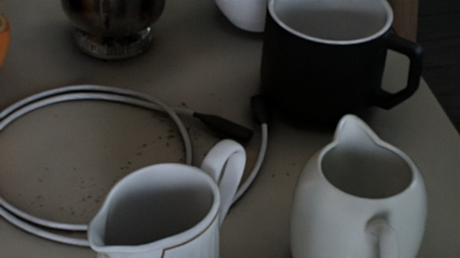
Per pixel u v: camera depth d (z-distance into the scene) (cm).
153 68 92.8
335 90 85.5
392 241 67.5
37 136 85.3
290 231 74.3
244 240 78.5
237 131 85.9
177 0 100.7
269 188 82.7
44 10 98.0
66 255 76.2
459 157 87.0
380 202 70.0
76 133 85.9
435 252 79.0
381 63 86.7
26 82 90.2
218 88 91.4
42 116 87.1
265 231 79.3
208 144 86.0
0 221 78.2
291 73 85.6
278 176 83.8
